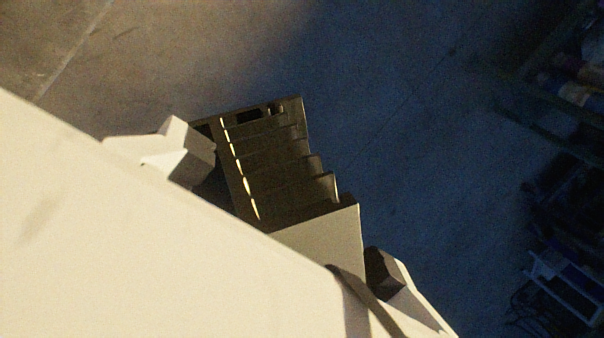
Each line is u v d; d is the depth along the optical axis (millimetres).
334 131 1624
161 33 1074
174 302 50
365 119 1683
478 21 1718
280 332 60
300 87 1412
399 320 91
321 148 1639
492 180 2666
